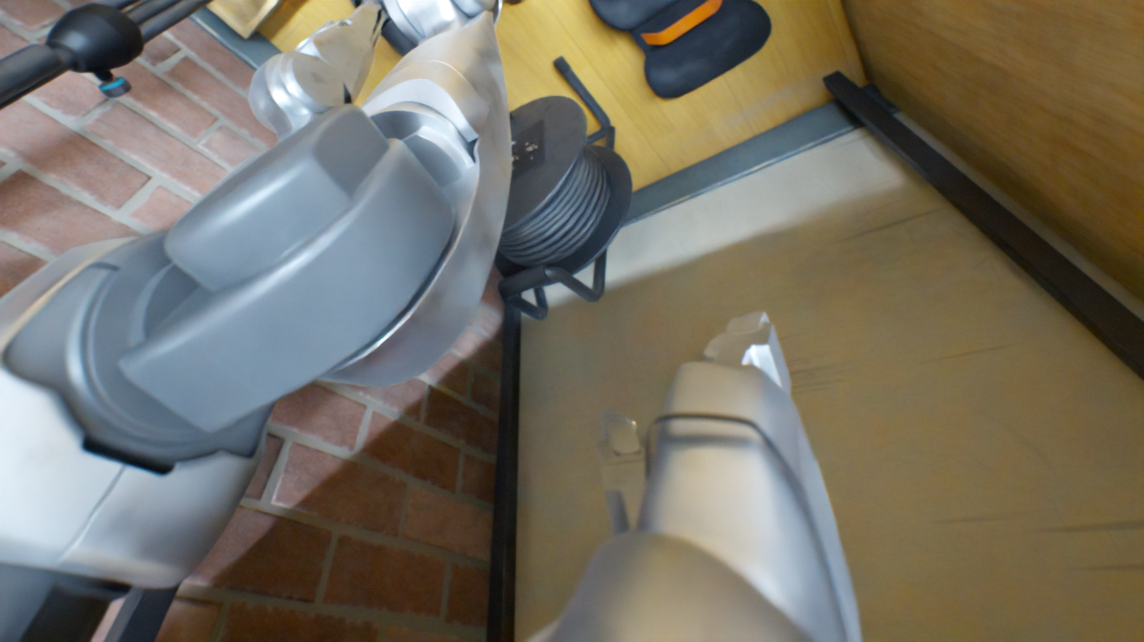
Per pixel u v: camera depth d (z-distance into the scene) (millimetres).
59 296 145
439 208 175
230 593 452
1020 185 531
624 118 912
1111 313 418
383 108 255
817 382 592
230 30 785
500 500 698
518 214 619
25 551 115
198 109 678
